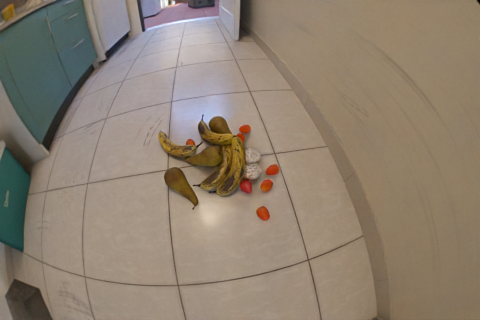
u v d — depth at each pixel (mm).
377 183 388
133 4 1118
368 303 315
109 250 395
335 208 491
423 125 208
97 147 587
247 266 408
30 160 495
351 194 501
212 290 371
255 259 418
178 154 539
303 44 589
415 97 210
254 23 1042
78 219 428
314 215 481
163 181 524
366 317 286
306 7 454
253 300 360
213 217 474
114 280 349
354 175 479
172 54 1003
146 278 370
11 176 278
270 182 502
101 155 567
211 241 440
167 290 360
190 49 1038
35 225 359
